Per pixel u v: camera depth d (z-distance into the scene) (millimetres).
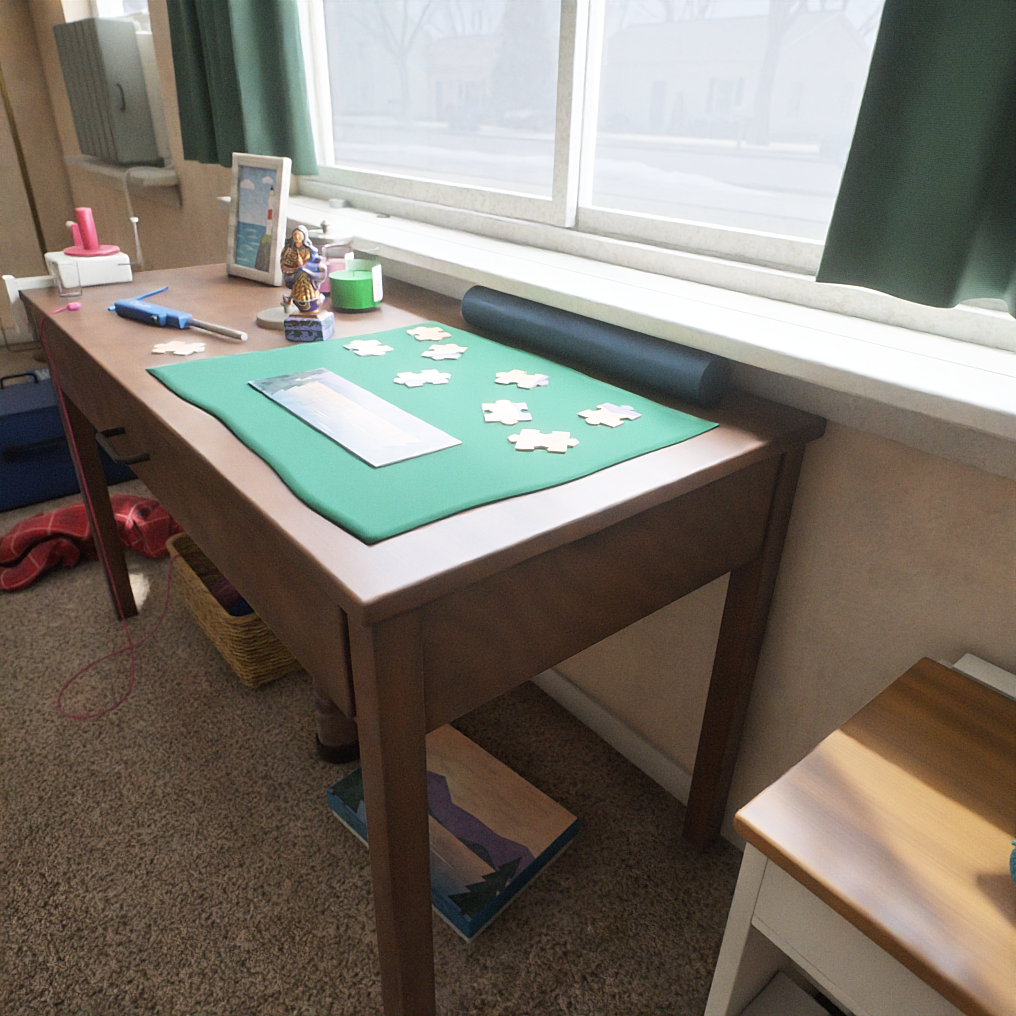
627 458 692
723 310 866
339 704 608
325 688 625
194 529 818
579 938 982
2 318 3179
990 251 609
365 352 957
